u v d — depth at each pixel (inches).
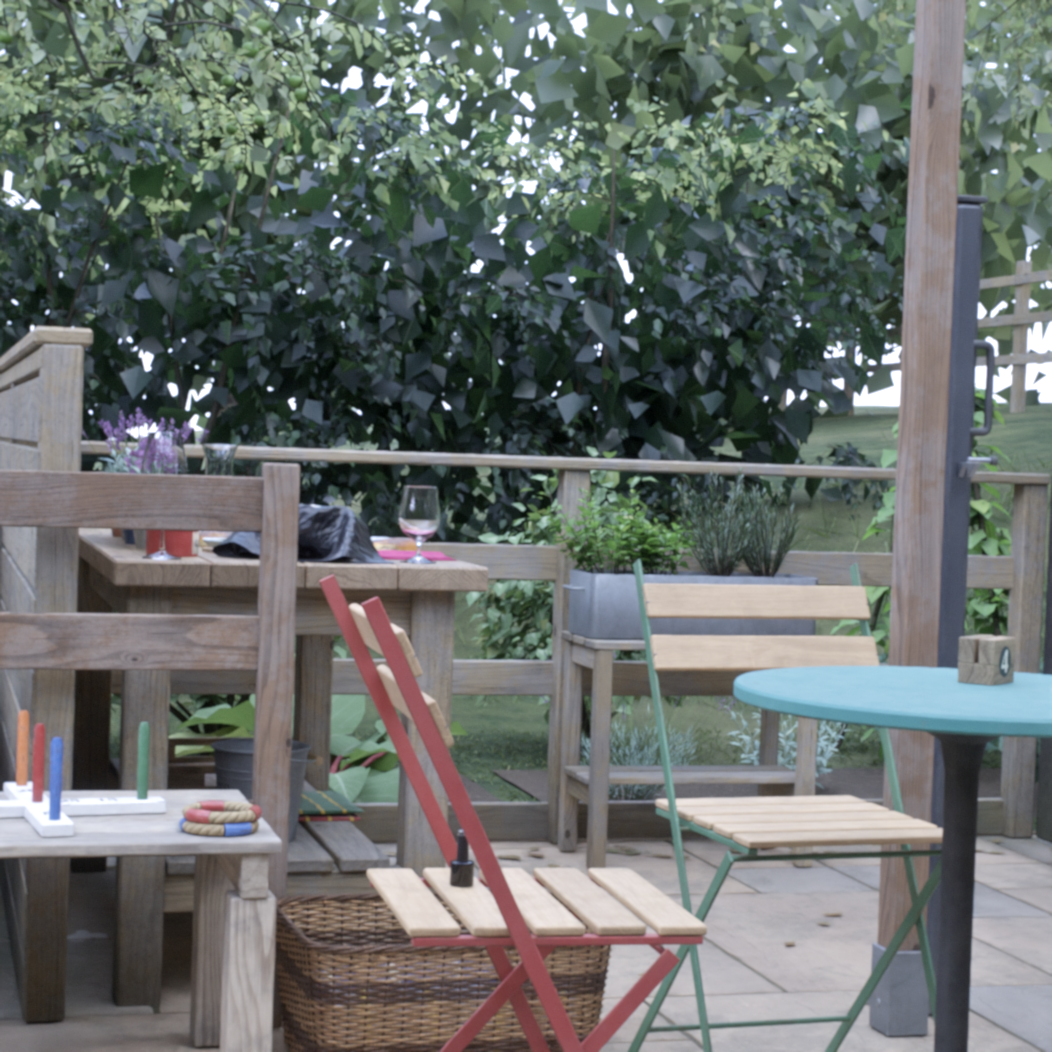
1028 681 119.13
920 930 136.79
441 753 99.26
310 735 206.90
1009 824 237.85
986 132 828.72
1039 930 191.80
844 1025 145.04
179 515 148.09
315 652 206.66
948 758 112.54
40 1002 150.10
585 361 416.22
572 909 107.02
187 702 337.29
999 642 116.26
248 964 130.80
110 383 403.33
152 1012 154.51
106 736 201.94
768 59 848.98
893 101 797.26
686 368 443.44
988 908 200.53
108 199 391.45
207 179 393.30
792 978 170.88
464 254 408.38
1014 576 238.05
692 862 217.49
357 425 413.97
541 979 100.70
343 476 413.66
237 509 149.09
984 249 859.60
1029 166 823.86
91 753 201.66
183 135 396.81
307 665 206.52
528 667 224.55
